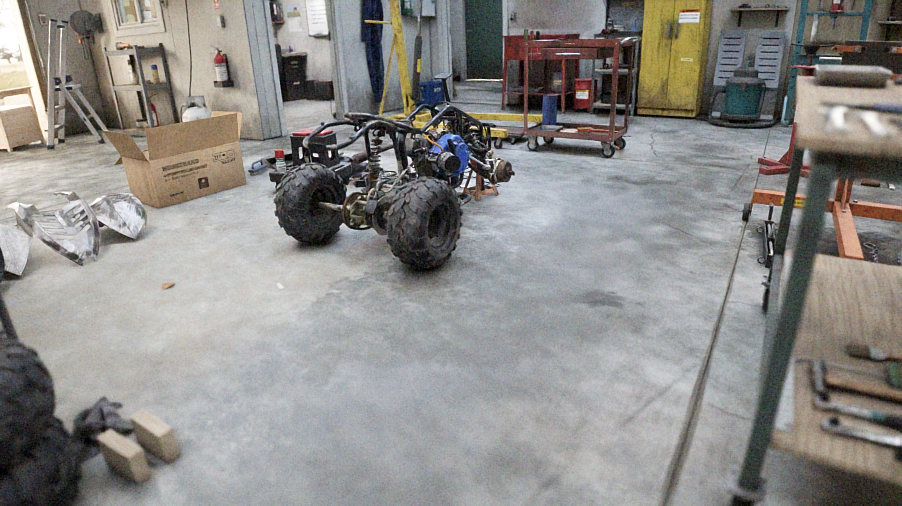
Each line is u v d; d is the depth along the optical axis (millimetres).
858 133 741
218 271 2364
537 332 1797
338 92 6183
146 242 2746
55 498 1076
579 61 6501
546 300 2005
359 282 2208
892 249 2316
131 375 1634
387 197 2366
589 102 6300
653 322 1826
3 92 5508
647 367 1587
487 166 2925
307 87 8597
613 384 1519
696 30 5334
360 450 1313
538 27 6616
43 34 6030
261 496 1183
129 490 1201
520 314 1914
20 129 5743
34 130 5920
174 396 1531
